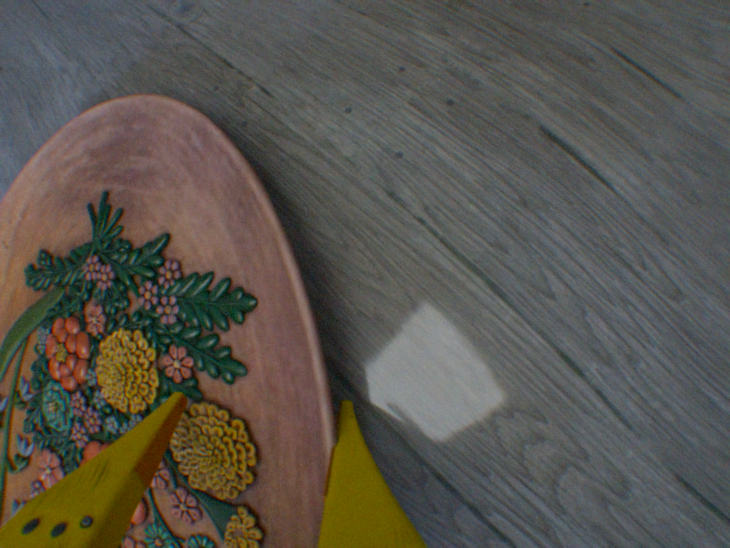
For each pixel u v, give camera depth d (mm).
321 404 141
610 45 168
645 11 166
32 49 300
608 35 169
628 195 156
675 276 145
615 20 169
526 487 147
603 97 165
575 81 170
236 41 224
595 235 158
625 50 165
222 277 180
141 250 198
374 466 127
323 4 214
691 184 148
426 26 194
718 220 143
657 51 161
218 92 219
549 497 144
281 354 159
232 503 164
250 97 212
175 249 193
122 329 191
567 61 172
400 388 168
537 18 180
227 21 231
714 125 149
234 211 174
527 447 151
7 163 276
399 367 170
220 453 162
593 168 162
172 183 196
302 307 148
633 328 147
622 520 133
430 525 154
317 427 143
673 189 150
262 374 165
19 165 269
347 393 173
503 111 177
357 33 203
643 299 148
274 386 161
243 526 156
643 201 154
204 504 166
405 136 186
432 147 182
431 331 169
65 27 291
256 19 224
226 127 212
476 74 183
